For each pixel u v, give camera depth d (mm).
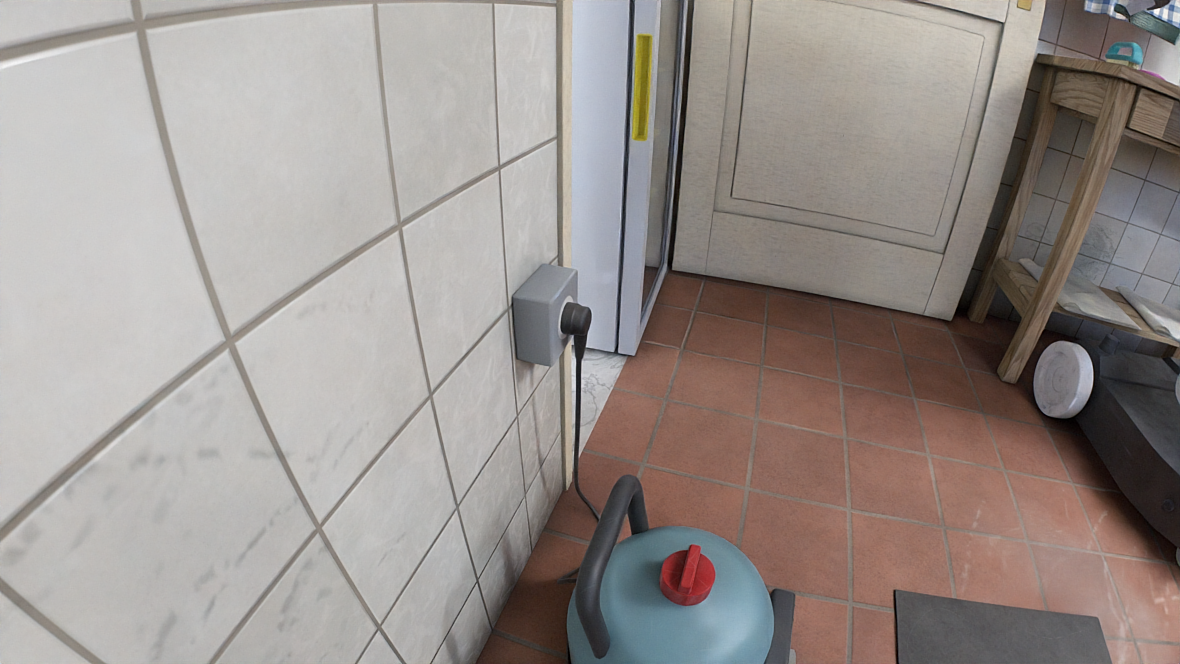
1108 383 890
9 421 120
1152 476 704
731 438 1021
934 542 785
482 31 367
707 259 1562
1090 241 1205
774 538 820
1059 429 1008
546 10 459
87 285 145
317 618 314
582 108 931
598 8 814
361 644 371
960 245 1282
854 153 1255
